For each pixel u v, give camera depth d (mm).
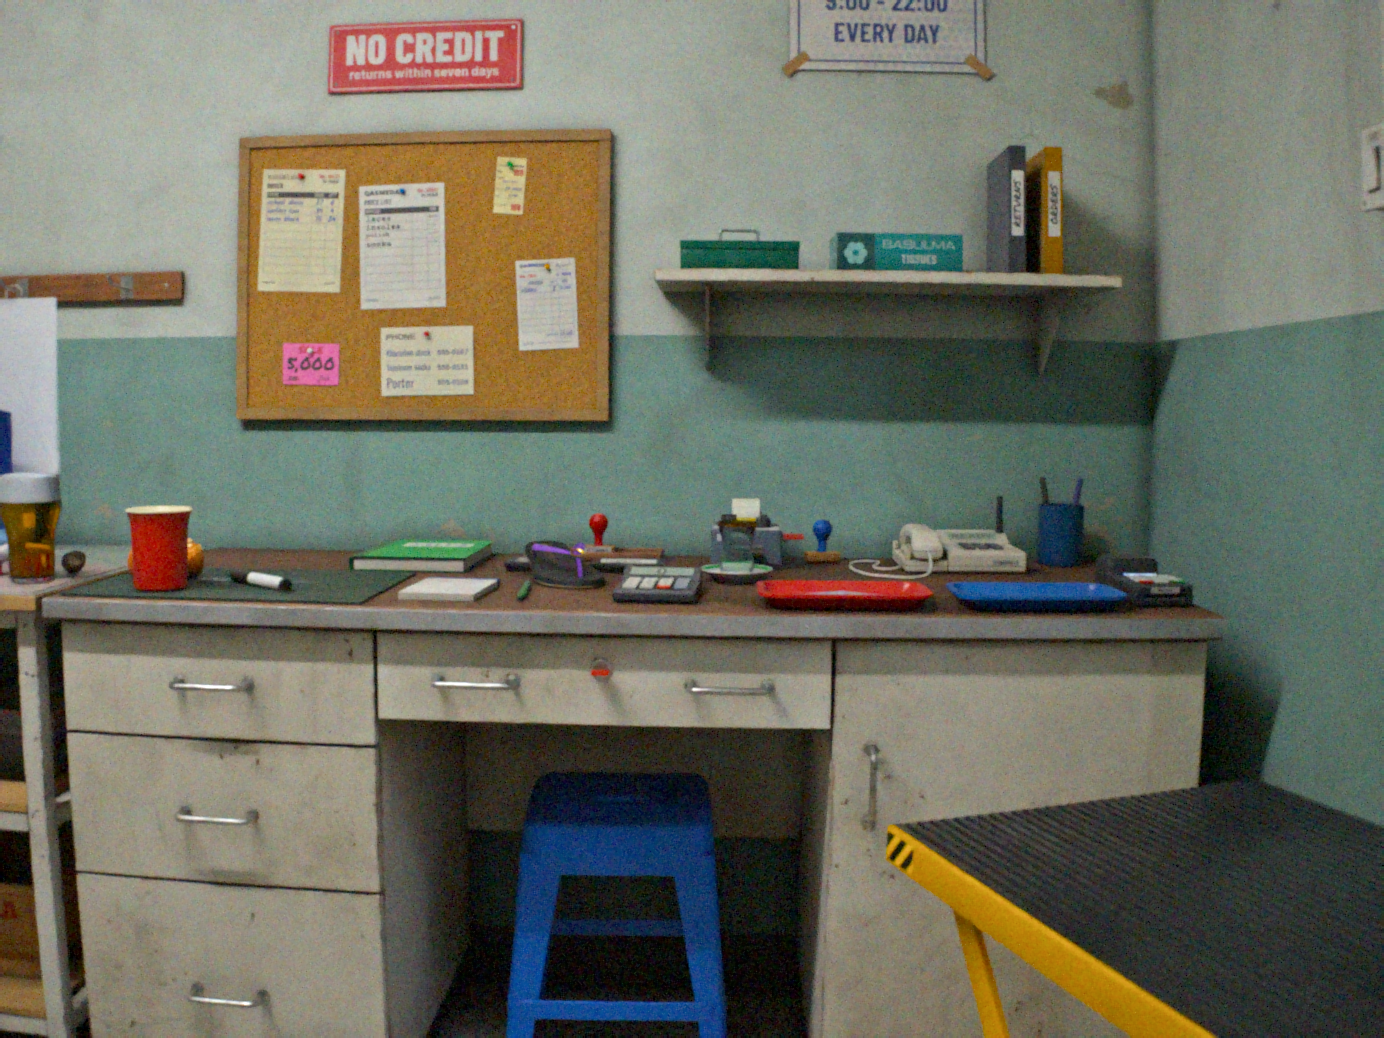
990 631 1593
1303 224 1557
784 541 2024
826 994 1655
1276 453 1651
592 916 2279
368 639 1657
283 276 2221
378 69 2201
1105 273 2166
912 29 2153
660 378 2216
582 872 1823
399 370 2219
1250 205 1729
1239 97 1754
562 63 2191
